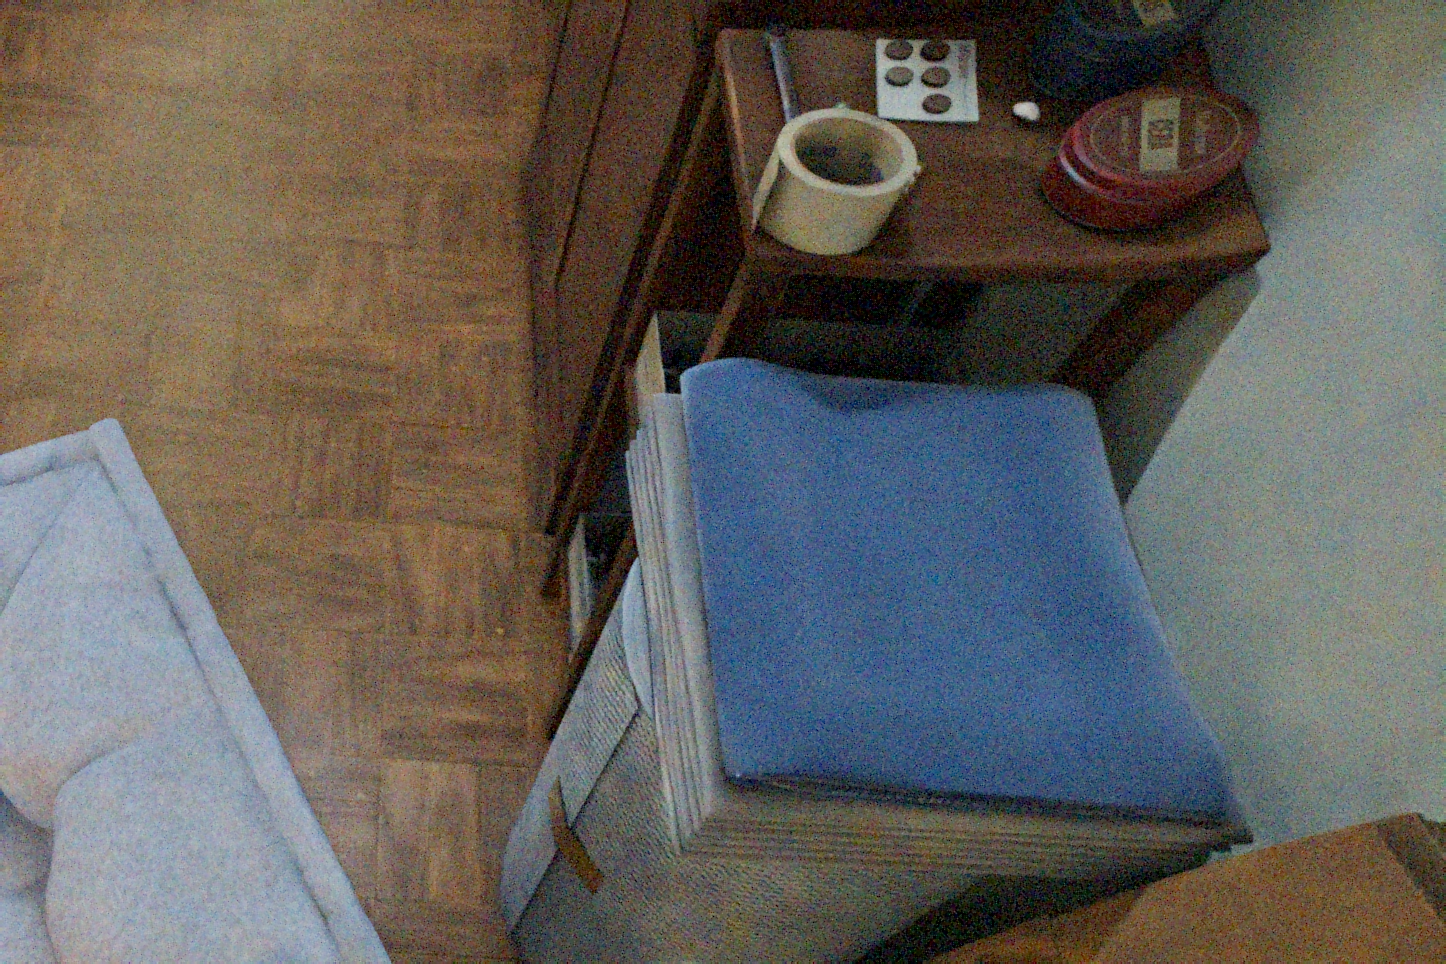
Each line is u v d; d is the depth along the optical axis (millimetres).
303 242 2034
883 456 881
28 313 1917
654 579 922
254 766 1030
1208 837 768
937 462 881
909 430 892
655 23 1294
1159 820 769
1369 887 671
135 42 2297
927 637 801
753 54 975
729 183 1211
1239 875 724
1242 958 717
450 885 1454
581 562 1467
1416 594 750
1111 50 916
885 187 821
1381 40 861
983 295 1191
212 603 1650
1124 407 974
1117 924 792
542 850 1221
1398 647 754
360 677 1600
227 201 2079
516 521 1749
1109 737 761
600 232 1501
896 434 890
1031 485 868
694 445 884
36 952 1141
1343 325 819
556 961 1305
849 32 990
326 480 1772
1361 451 790
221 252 2012
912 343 1220
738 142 921
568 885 1174
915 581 824
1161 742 758
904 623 806
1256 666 830
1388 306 799
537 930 1315
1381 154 833
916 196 893
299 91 2246
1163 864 810
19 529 1136
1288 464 829
